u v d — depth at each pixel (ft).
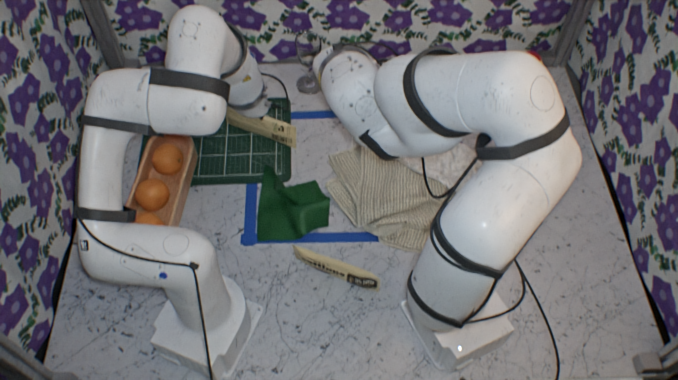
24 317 2.913
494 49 4.311
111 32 3.954
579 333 3.175
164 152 3.530
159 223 3.321
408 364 3.075
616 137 3.639
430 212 3.519
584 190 3.693
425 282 2.099
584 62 4.122
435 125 1.999
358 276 3.180
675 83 3.044
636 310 3.251
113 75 2.402
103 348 3.112
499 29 4.155
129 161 3.796
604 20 3.816
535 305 3.263
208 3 3.879
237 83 3.114
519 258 3.425
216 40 2.397
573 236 3.509
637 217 3.431
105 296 3.276
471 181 1.853
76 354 3.094
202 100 2.359
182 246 2.401
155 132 2.483
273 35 4.113
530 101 1.743
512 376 3.044
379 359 3.089
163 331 2.909
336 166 3.750
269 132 3.806
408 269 3.381
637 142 3.423
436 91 1.921
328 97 2.343
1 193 2.780
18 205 2.928
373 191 3.585
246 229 3.520
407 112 2.056
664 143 3.154
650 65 3.232
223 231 3.512
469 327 2.927
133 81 2.377
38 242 3.130
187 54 2.355
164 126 2.416
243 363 3.073
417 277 2.154
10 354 2.599
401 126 2.143
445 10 3.997
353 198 3.571
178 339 2.887
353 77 2.279
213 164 3.774
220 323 2.894
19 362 2.635
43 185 3.189
